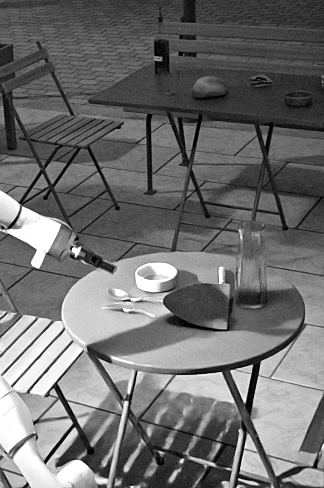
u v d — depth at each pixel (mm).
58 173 5356
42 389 2574
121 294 2494
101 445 3098
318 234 4406
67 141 4406
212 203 4549
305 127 4409
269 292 2459
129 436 3130
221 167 5260
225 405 3246
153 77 4364
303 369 3410
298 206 4708
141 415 3233
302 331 3648
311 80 4142
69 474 1967
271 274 2547
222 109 3862
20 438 1987
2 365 2698
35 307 3969
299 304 2391
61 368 2662
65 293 4062
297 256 4220
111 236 4549
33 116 6347
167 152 5535
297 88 4050
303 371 3398
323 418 2369
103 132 4482
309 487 2844
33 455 1973
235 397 2300
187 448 3051
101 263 2206
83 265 4288
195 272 2589
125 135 5864
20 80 4521
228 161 5335
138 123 6054
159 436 3118
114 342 2289
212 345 2246
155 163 5387
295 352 3514
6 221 2193
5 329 2881
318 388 3299
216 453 3018
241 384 3353
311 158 5286
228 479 2903
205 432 3119
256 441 2490
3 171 5450
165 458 3014
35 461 1968
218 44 4931
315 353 3498
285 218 4592
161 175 5215
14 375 2647
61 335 2825
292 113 3753
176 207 4809
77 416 3253
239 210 4717
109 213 4800
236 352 2211
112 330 2341
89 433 3161
